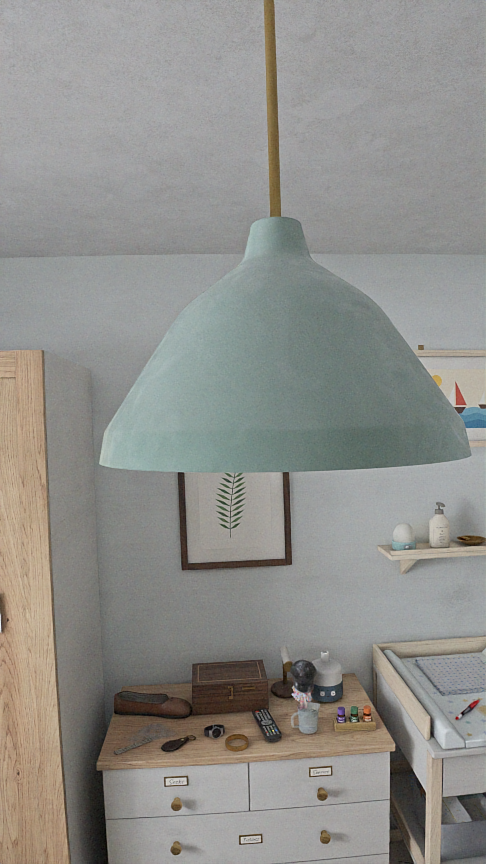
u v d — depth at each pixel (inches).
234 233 70.86
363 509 81.78
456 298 82.01
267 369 13.55
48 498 56.05
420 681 72.96
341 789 62.89
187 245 75.18
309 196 59.42
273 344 13.95
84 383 73.64
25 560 55.45
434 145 48.20
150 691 77.31
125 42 33.70
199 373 14.13
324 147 48.43
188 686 78.64
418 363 15.77
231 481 79.91
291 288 15.09
